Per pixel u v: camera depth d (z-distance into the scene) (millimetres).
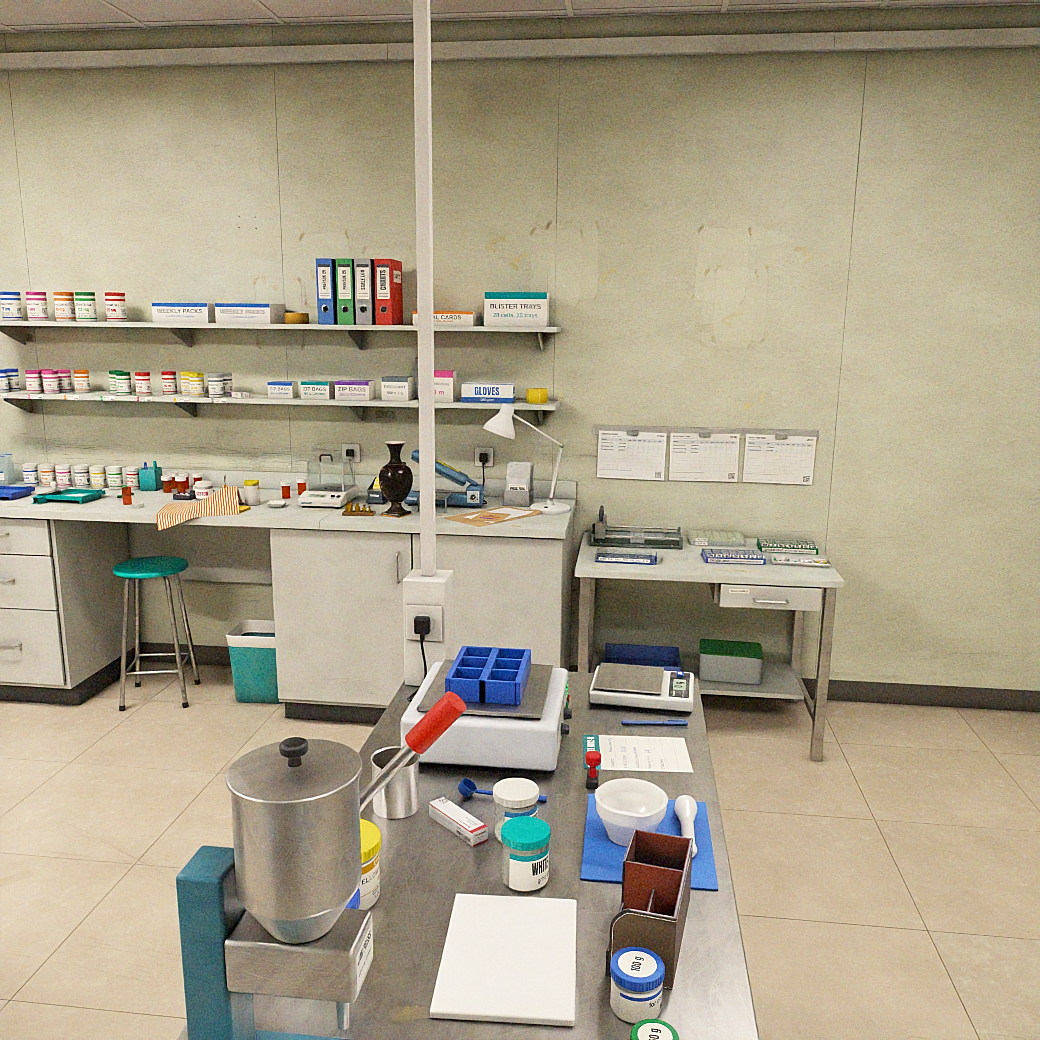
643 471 4100
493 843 1523
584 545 3938
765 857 2985
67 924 2623
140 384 4079
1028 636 4057
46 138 4113
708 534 4132
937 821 3210
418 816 1603
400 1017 1143
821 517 4055
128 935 2579
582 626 3635
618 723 1979
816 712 3594
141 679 4382
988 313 3795
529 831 1401
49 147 4120
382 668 3789
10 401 4234
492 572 3643
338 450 4258
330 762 919
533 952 1245
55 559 3886
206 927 930
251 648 4055
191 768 3530
